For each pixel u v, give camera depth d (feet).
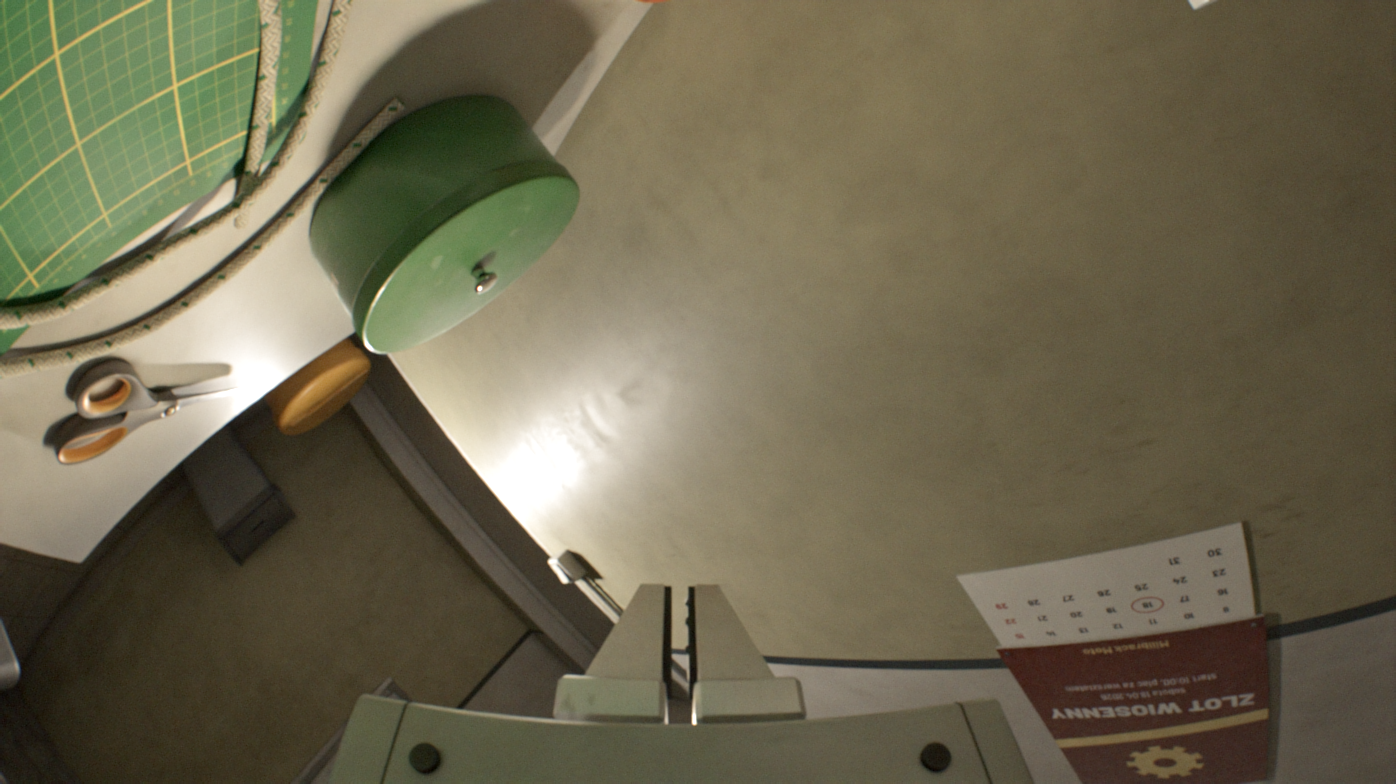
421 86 0.765
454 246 0.952
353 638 5.391
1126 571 1.397
